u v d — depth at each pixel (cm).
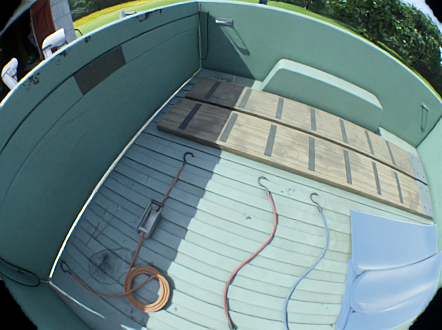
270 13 74.0
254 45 92.9
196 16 83.9
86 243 44.7
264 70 103.9
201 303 38.9
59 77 30.8
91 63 39.7
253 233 53.6
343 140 76.5
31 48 189.7
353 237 49.9
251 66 105.0
